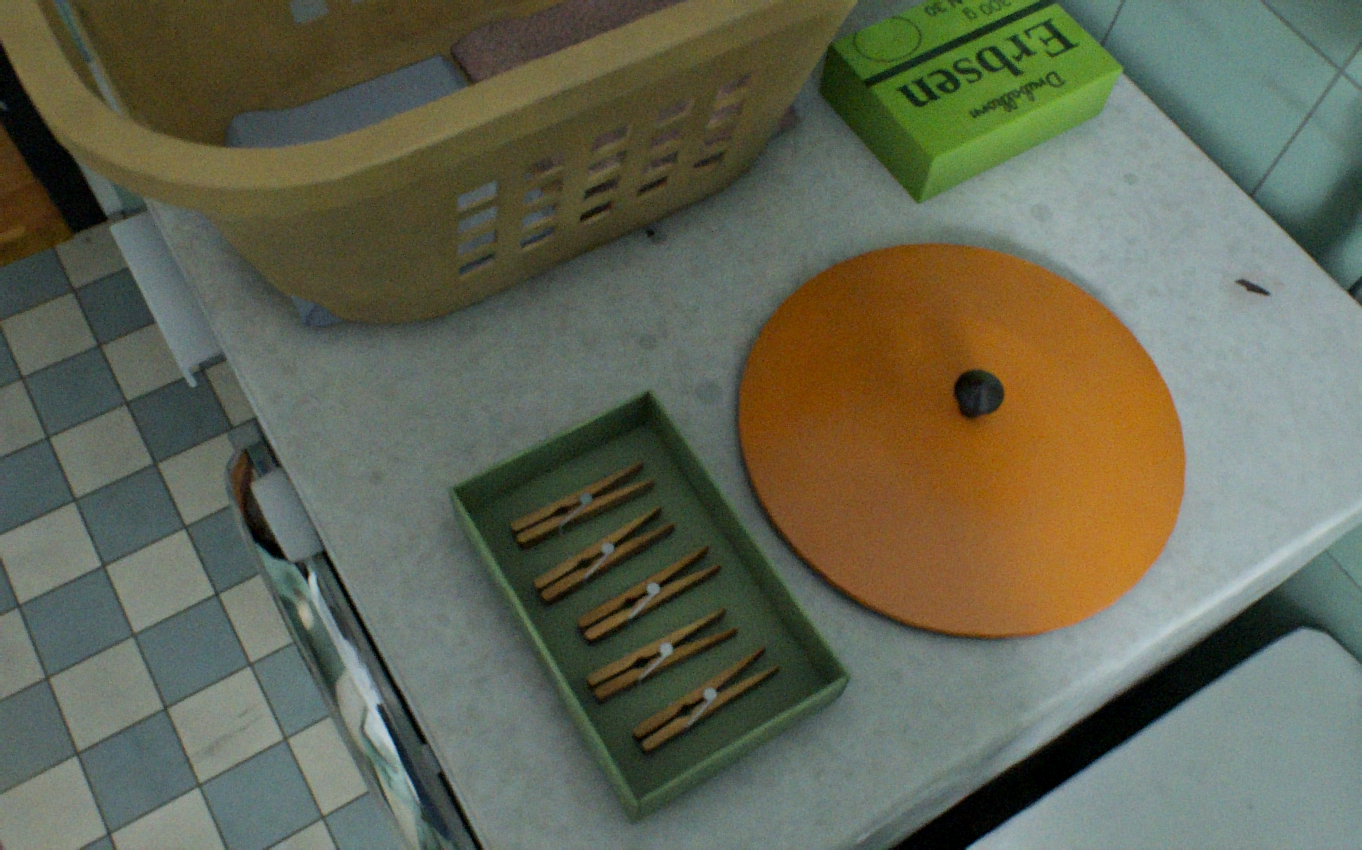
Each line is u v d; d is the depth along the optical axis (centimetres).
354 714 75.6
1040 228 70.9
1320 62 72.0
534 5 76.7
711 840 53.8
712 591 58.9
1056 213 71.4
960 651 58.5
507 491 60.7
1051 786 140.6
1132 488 61.4
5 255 167.1
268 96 71.3
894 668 57.9
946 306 65.5
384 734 75.3
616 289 67.3
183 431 156.3
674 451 61.3
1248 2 74.4
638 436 62.7
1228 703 89.1
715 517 60.3
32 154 155.7
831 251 69.3
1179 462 62.8
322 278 58.5
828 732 56.3
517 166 54.7
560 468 61.6
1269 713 89.0
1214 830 84.8
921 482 60.1
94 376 159.3
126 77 59.3
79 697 139.7
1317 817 85.6
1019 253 69.9
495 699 56.2
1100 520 60.4
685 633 56.7
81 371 159.6
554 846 53.3
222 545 149.2
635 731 54.5
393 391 63.6
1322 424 65.5
